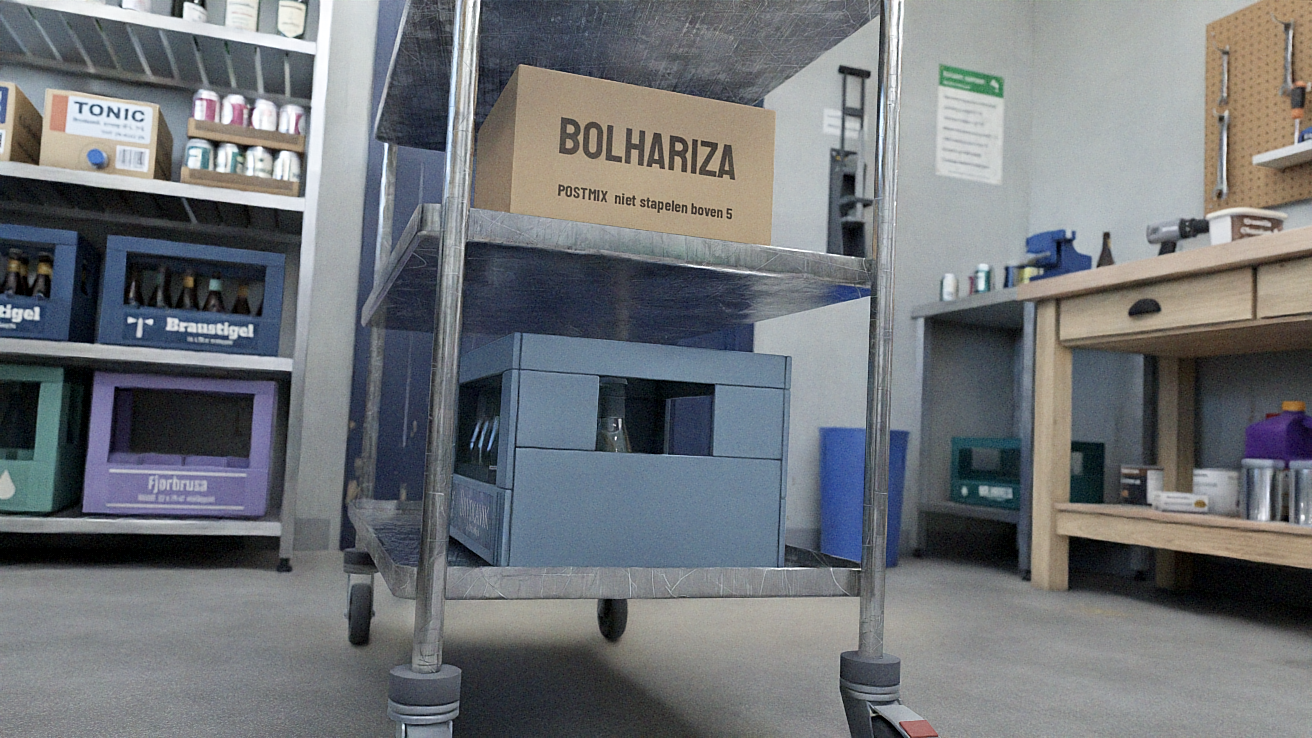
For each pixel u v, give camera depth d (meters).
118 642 1.532
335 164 2.882
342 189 2.885
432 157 3.056
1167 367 2.967
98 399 2.302
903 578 2.843
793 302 1.144
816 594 0.978
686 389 1.287
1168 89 3.171
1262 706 1.484
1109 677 1.636
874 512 0.977
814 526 3.370
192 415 2.718
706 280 1.024
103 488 2.296
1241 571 2.802
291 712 1.202
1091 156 3.466
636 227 1.040
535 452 0.930
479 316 1.424
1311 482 2.100
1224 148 2.901
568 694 1.352
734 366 1.006
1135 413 3.125
